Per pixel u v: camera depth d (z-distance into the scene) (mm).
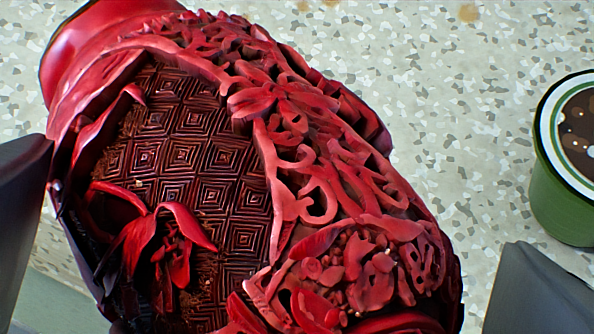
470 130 334
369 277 144
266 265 143
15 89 319
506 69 345
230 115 154
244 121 152
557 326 140
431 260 148
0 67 322
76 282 325
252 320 141
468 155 330
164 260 148
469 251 317
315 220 143
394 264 144
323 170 148
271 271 142
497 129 335
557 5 358
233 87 157
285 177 148
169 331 148
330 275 141
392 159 326
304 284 142
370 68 338
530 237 321
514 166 330
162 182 152
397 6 349
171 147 153
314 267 141
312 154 149
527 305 150
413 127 331
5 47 325
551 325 142
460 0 354
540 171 309
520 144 334
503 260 165
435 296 151
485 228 320
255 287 141
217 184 149
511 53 348
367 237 144
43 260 324
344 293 143
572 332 135
